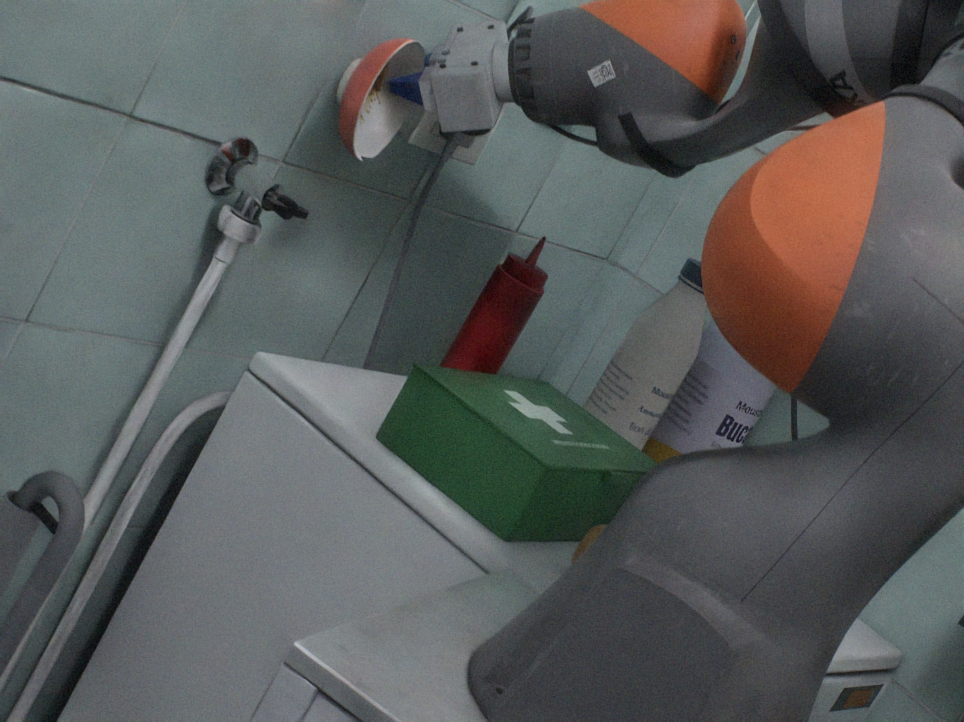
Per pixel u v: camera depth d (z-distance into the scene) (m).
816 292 1.172
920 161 1.218
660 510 1.236
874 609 2.078
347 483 1.726
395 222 1.953
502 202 2.065
